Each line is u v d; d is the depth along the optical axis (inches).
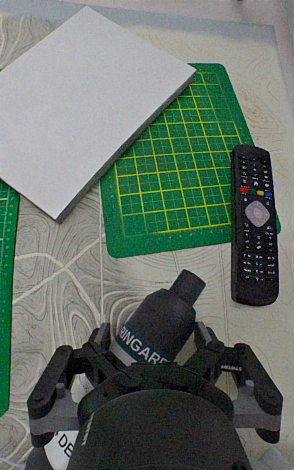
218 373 6.20
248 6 15.41
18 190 9.47
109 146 10.36
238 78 13.46
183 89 12.49
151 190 10.82
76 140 10.31
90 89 11.15
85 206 10.45
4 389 8.21
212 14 14.87
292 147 12.45
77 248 9.95
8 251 9.54
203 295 9.92
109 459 2.44
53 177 9.75
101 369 5.30
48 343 8.89
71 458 2.98
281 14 15.49
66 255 9.84
